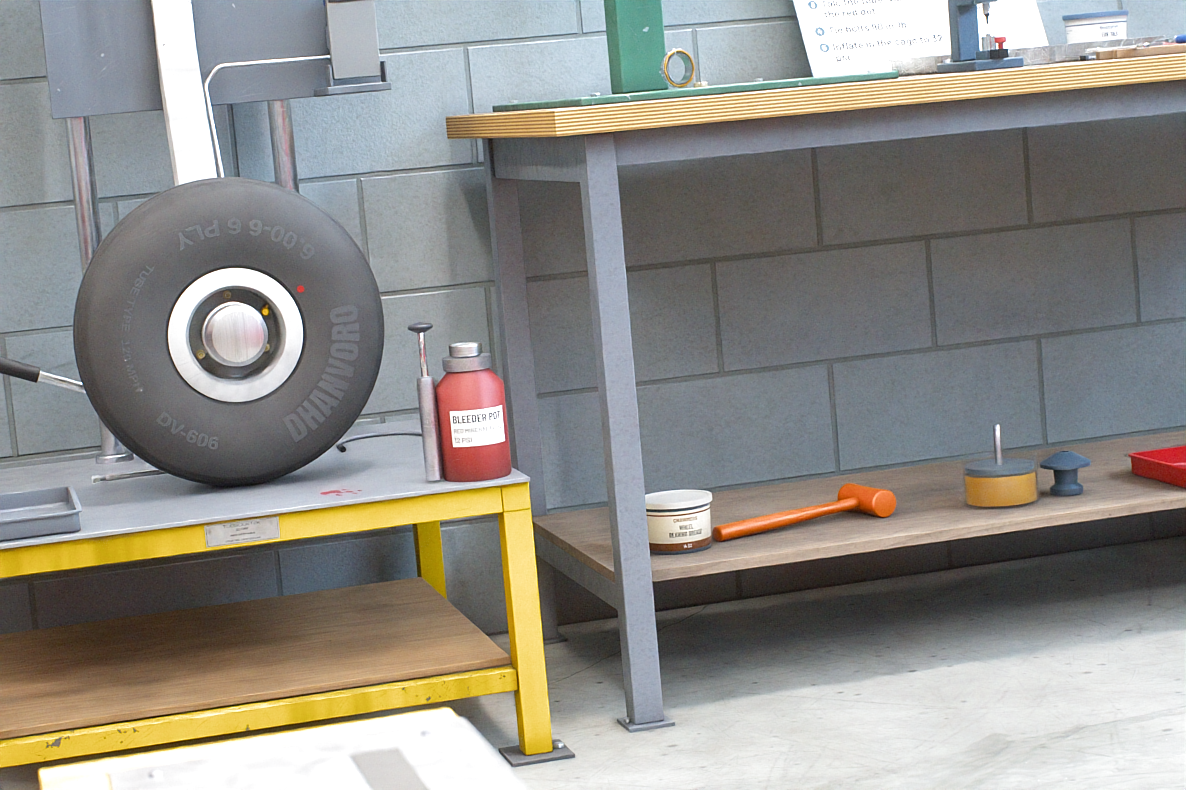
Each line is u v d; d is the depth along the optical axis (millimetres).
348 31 3721
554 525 3975
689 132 3450
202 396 3416
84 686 3455
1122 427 4480
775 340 4287
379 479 3442
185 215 3381
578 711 3636
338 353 3449
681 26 4187
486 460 3343
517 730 3557
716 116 3406
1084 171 4411
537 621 3377
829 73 4066
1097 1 4386
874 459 4358
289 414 3440
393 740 1699
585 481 4221
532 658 3380
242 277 3413
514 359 4048
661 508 3624
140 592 4038
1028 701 3470
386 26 4055
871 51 4098
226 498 3390
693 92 3435
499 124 3678
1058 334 4428
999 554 4440
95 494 3537
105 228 3966
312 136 4040
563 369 4191
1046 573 4313
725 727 3473
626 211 4193
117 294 3365
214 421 3415
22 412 3960
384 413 4116
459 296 4131
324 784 1603
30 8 3902
